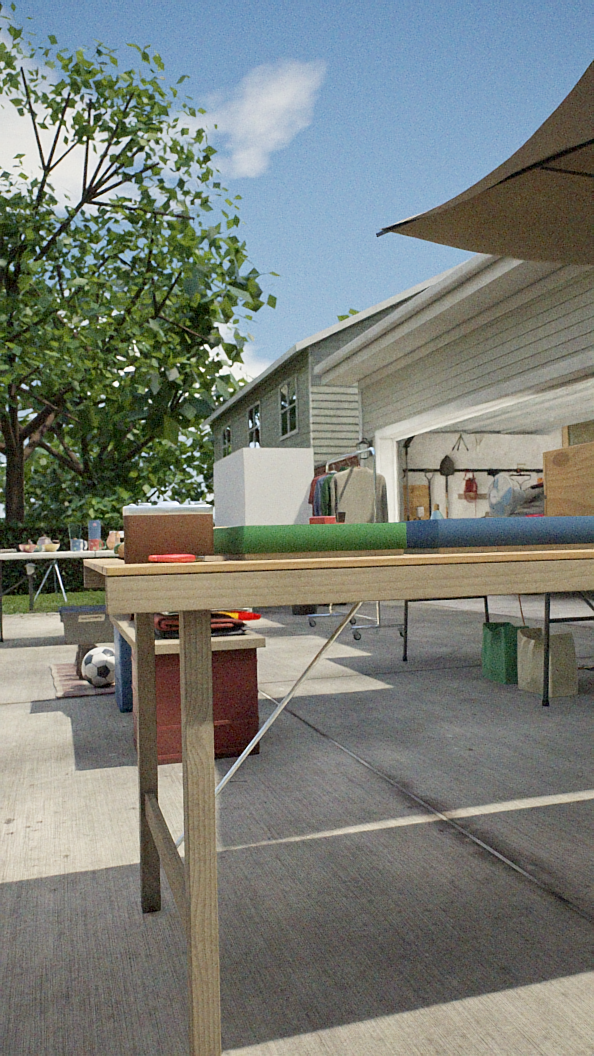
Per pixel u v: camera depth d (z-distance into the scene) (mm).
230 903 1673
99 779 2594
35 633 7170
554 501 1532
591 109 2636
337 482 6364
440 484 11245
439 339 8794
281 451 8561
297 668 4770
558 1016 1252
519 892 1690
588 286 6377
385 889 1720
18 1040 1228
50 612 9460
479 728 3149
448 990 1331
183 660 1048
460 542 1229
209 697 1053
